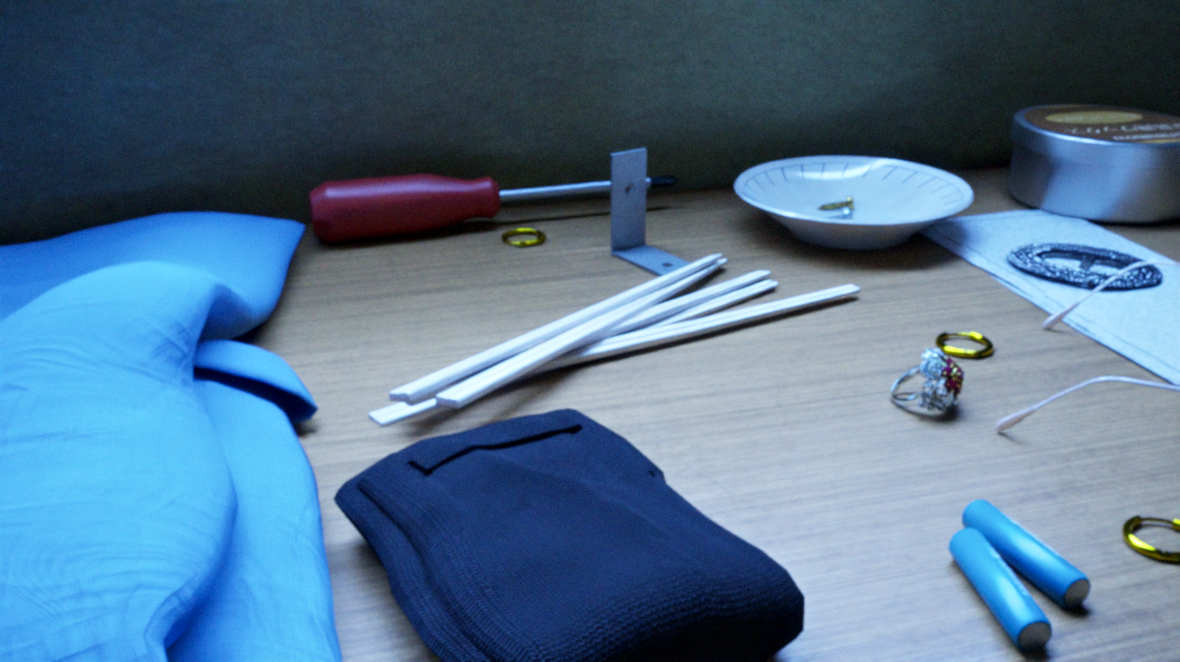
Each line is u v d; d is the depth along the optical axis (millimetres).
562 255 570
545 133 646
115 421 301
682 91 658
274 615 285
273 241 538
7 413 298
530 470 315
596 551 284
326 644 279
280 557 303
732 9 647
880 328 484
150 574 237
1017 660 288
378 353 463
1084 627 300
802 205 623
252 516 314
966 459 382
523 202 657
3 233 589
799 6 657
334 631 285
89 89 574
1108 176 600
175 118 591
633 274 545
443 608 277
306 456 366
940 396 407
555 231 604
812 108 683
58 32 561
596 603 265
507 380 409
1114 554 331
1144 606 308
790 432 401
